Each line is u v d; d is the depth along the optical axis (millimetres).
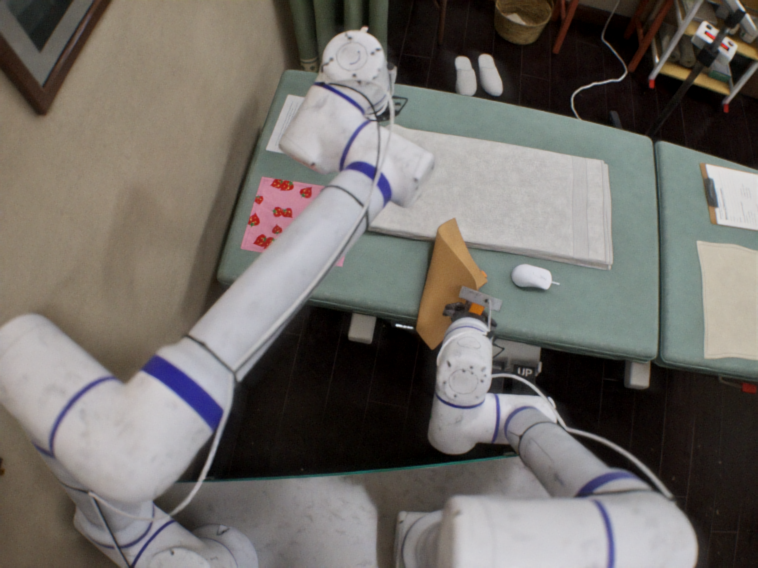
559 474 653
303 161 832
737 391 1981
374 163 779
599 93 2466
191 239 1465
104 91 893
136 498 507
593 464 627
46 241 818
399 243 1404
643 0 2315
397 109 1040
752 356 1302
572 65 2522
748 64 2307
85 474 492
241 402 1974
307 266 674
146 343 1285
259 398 1980
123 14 880
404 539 910
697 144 2386
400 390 1994
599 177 1453
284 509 1216
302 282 668
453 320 1128
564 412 1966
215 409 567
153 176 1168
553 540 416
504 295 1360
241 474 1887
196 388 550
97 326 1036
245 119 1707
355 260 1388
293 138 822
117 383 556
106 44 857
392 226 1395
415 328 1480
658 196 1493
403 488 1235
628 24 2560
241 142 1717
